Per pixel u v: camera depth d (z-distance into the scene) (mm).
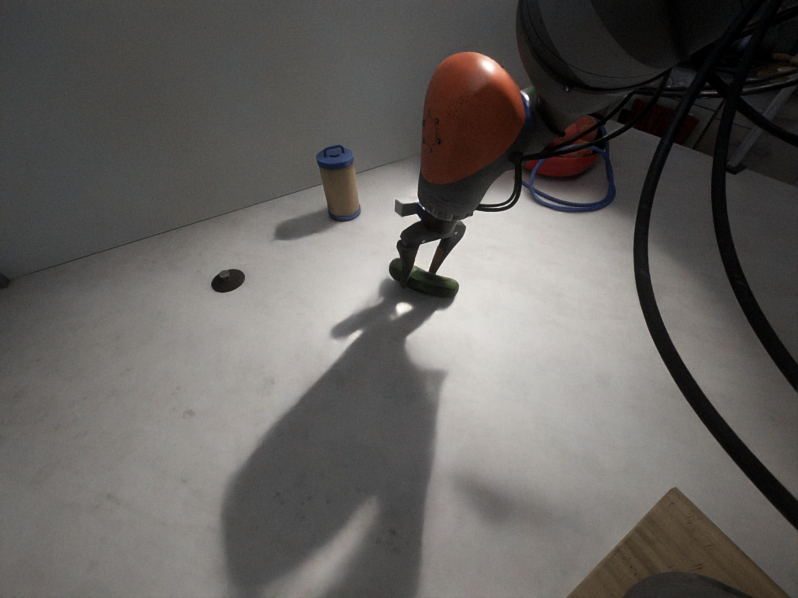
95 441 491
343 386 543
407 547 400
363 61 828
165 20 608
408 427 496
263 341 605
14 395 543
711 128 1732
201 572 388
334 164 736
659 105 1841
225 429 499
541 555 392
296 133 852
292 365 571
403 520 418
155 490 446
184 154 753
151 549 403
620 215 845
